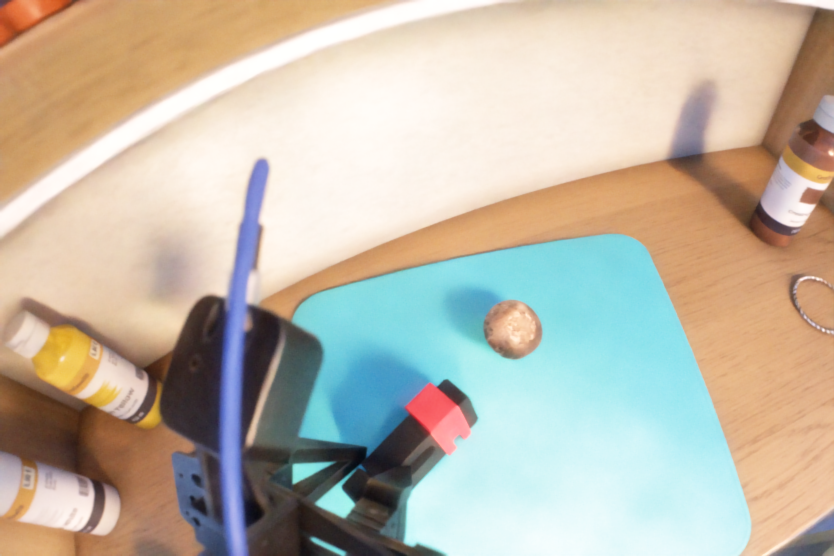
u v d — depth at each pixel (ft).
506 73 0.903
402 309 1.136
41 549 0.729
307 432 0.998
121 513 0.909
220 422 0.305
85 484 0.802
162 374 1.094
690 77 1.091
